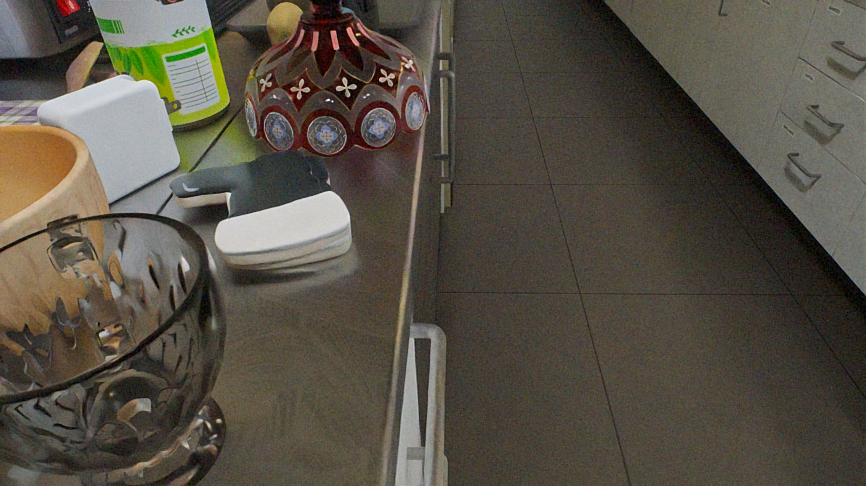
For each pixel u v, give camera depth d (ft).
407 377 1.621
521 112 8.421
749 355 4.403
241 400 0.665
